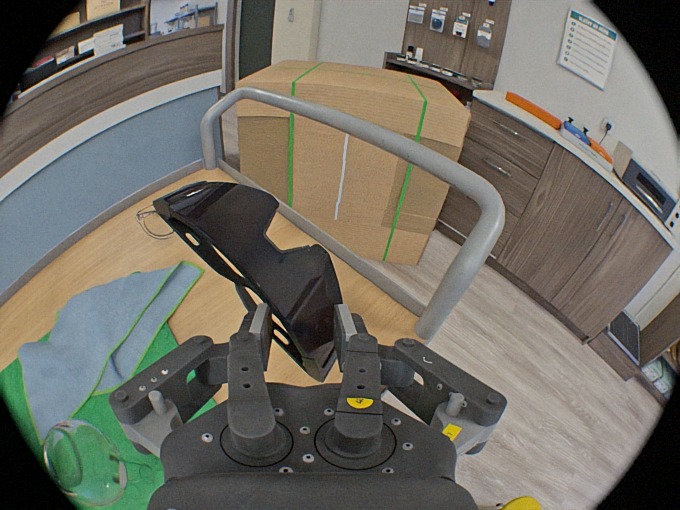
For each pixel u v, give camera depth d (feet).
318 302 0.495
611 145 2.935
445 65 4.707
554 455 2.374
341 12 5.392
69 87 1.908
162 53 2.845
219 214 0.443
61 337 0.685
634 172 2.002
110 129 3.034
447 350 3.759
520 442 2.662
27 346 0.504
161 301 0.928
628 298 2.647
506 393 3.249
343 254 1.162
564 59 2.751
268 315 0.471
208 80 3.874
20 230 2.217
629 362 2.882
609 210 2.484
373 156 3.501
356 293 1.074
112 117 2.887
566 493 1.810
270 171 3.844
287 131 3.389
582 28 2.009
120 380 0.664
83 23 2.921
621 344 3.082
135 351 0.765
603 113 2.752
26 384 0.478
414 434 0.217
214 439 0.193
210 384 0.347
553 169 3.096
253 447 0.181
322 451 0.199
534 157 3.254
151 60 2.785
